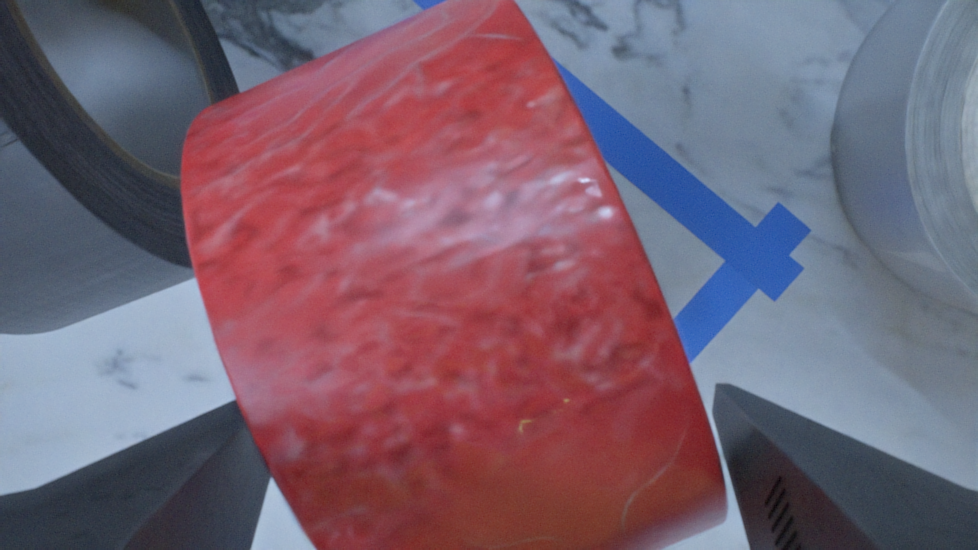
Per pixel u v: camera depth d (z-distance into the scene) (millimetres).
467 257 97
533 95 102
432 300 97
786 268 239
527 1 234
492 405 98
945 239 186
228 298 100
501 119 101
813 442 98
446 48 111
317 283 99
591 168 97
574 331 97
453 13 119
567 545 112
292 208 103
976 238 186
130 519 77
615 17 232
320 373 98
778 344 243
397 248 98
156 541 78
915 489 84
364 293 98
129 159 164
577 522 108
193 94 219
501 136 100
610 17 232
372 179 102
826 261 238
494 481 102
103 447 265
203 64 222
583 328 97
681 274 242
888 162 195
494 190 98
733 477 115
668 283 243
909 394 242
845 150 222
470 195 99
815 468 90
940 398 241
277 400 98
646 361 98
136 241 155
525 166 99
